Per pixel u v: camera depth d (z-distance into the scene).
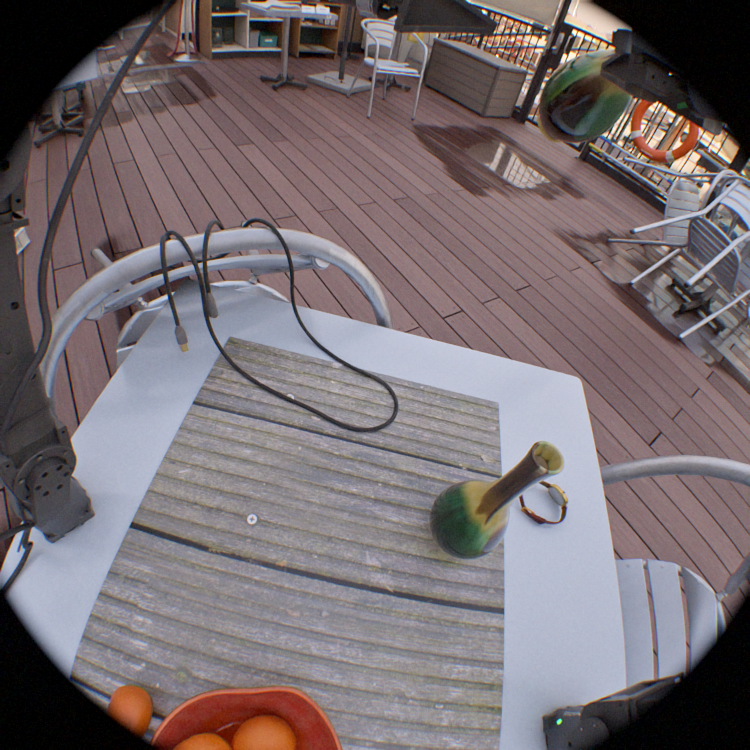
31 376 0.230
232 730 0.277
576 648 0.374
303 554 0.389
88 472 0.393
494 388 0.582
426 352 0.602
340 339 0.584
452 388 0.566
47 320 0.235
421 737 0.305
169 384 0.481
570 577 0.423
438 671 0.343
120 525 0.369
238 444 0.449
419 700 0.325
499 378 0.597
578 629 0.388
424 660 0.347
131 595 0.332
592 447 0.548
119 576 0.339
